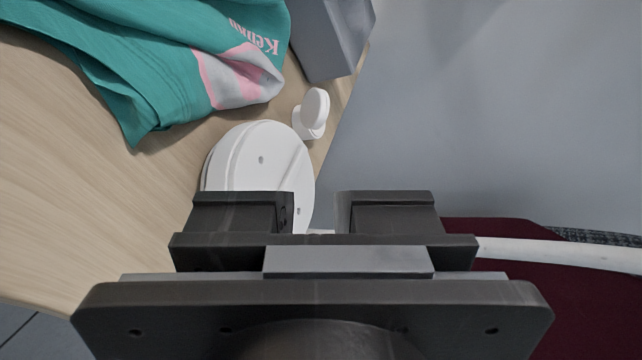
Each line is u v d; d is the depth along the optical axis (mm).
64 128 168
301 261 79
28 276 155
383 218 97
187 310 71
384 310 72
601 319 498
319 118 294
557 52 480
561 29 460
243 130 226
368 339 72
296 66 354
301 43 332
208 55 215
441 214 830
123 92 175
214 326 75
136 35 185
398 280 75
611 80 492
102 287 74
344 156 780
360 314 73
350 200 103
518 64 506
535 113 556
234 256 86
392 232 92
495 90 547
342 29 320
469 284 75
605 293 516
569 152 592
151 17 182
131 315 72
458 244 84
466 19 481
